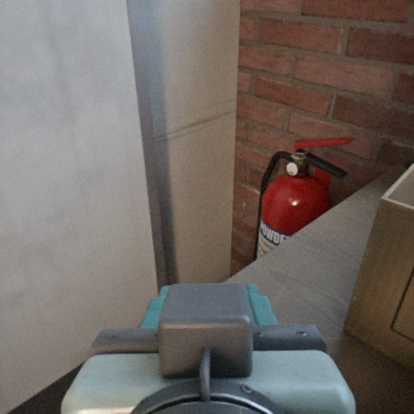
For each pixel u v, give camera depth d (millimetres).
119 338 156
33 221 661
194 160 959
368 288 318
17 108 569
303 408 116
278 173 965
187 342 123
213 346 123
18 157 599
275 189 783
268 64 861
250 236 1148
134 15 632
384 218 282
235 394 108
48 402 868
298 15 764
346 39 709
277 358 136
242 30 882
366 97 721
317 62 767
